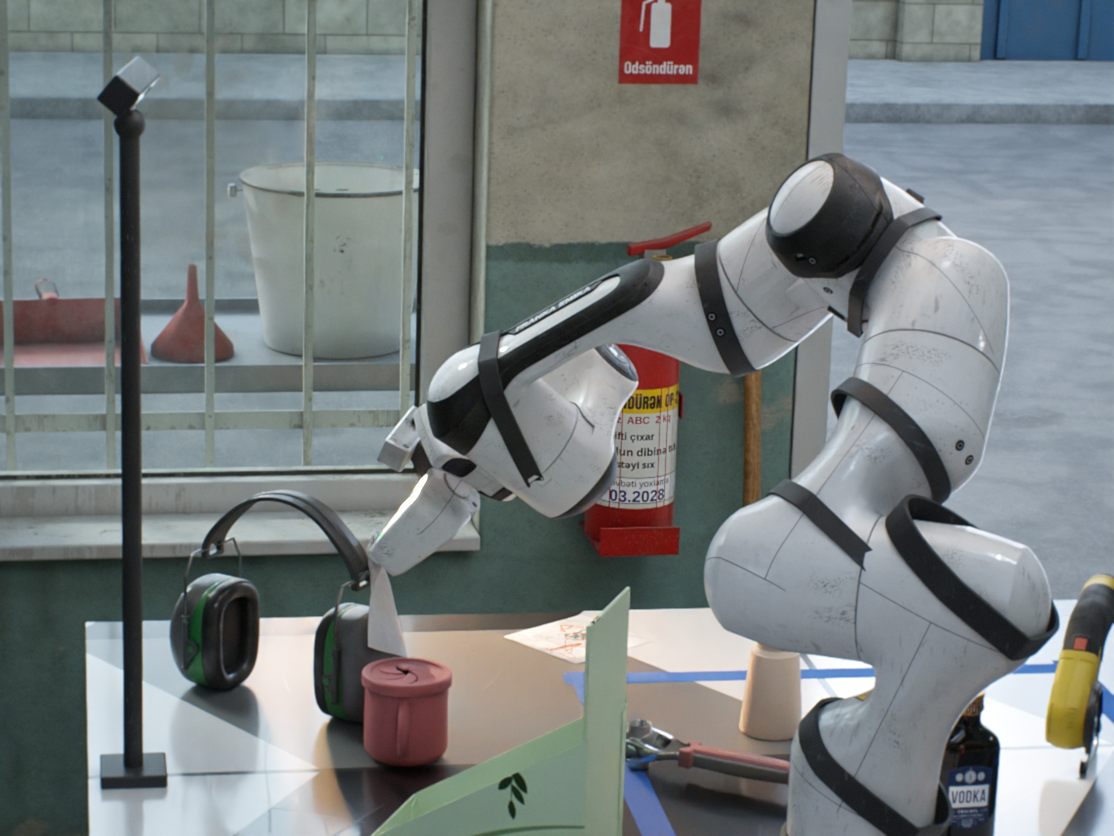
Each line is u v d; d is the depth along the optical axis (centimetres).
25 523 354.2
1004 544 204.3
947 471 211.7
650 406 344.9
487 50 344.4
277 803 252.6
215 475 363.2
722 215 353.2
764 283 235.6
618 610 229.8
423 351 361.4
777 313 236.4
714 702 281.4
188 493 360.5
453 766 262.6
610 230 351.1
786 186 225.7
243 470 364.1
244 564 353.7
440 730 261.7
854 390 212.8
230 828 246.8
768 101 350.5
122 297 245.9
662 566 363.6
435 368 362.1
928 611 202.2
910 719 205.1
